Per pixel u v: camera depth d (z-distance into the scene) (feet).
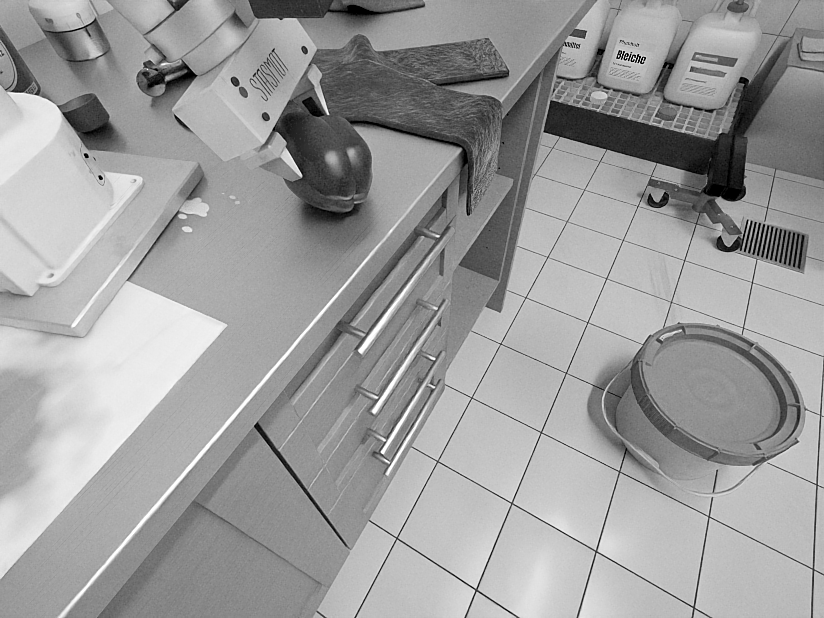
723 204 5.685
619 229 5.472
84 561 0.839
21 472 0.935
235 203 1.407
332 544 2.574
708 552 3.448
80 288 1.151
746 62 5.560
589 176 6.071
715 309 4.751
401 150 1.560
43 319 1.097
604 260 5.184
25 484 0.921
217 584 1.591
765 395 3.340
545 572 3.383
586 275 5.059
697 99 5.989
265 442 1.435
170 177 1.409
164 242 1.317
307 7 0.890
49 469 0.937
